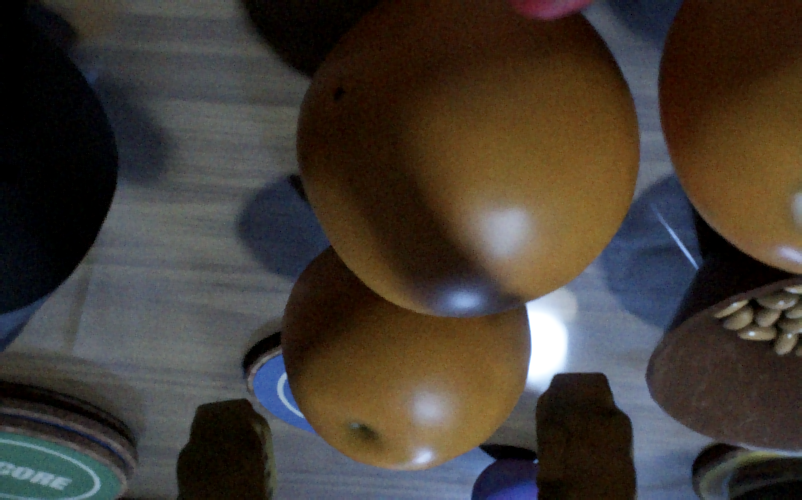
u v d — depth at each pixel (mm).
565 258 222
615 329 380
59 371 441
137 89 290
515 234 213
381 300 294
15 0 265
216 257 359
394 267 222
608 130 217
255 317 391
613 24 258
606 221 224
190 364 427
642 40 262
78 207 252
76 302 392
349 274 301
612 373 407
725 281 295
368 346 292
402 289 226
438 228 212
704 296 298
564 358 400
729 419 358
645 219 323
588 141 213
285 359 316
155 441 496
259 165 315
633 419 440
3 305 237
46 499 515
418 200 211
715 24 206
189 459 259
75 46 278
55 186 251
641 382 412
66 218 250
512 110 207
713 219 221
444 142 207
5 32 259
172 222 343
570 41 216
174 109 296
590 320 376
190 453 260
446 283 220
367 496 536
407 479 513
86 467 475
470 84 207
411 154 210
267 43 272
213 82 286
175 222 343
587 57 217
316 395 304
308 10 261
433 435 300
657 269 346
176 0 262
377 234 220
